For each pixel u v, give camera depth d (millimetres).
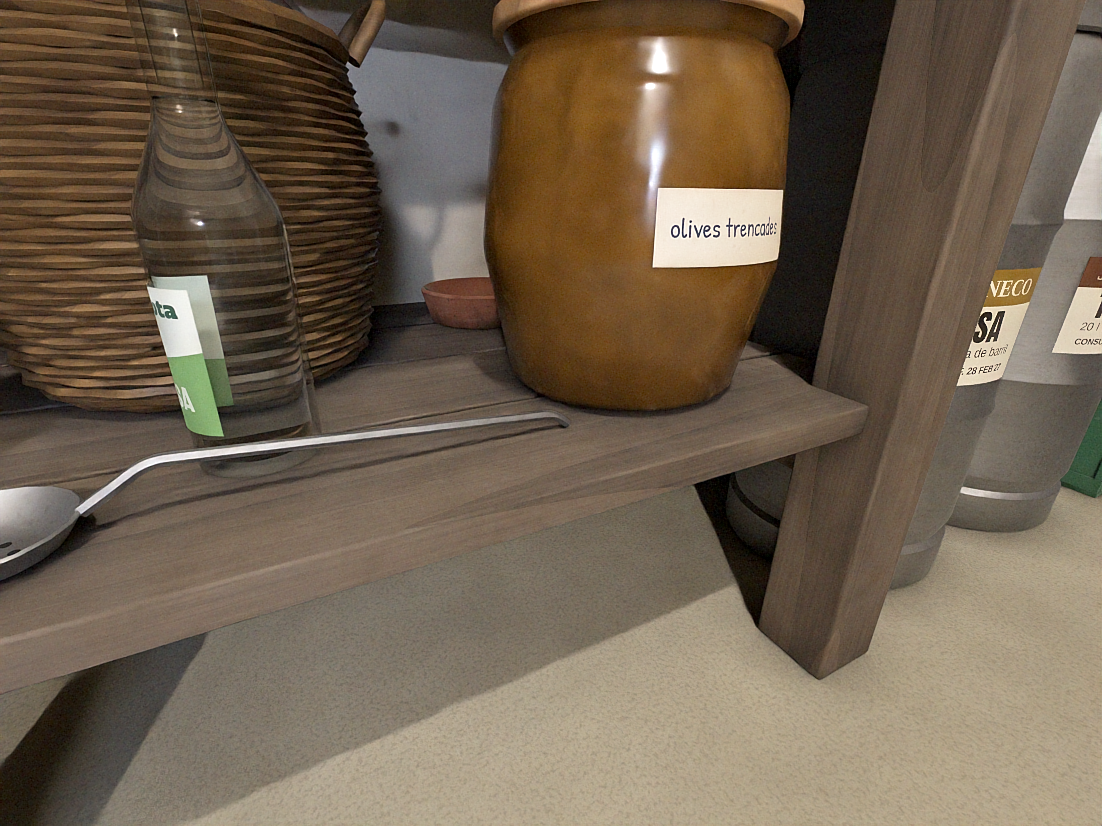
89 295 285
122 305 291
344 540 224
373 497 256
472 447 306
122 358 305
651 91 264
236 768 383
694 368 334
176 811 357
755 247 305
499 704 434
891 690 451
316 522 236
